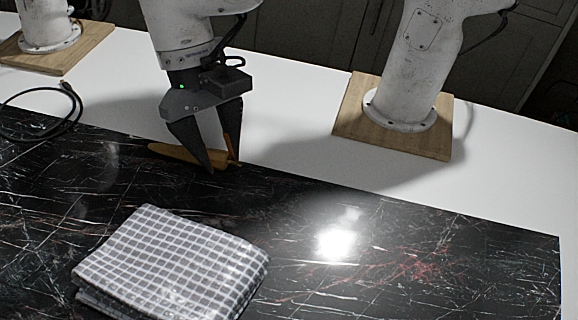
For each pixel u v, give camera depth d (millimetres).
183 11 534
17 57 822
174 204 645
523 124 852
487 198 711
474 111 860
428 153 749
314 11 1480
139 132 736
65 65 814
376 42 1508
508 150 794
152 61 867
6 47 843
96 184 655
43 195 630
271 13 1525
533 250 646
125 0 1637
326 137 768
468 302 579
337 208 669
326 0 1436
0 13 965
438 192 710
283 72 879
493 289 595
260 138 752
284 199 671
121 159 692
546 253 644
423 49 650
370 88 845
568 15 1224
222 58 527
